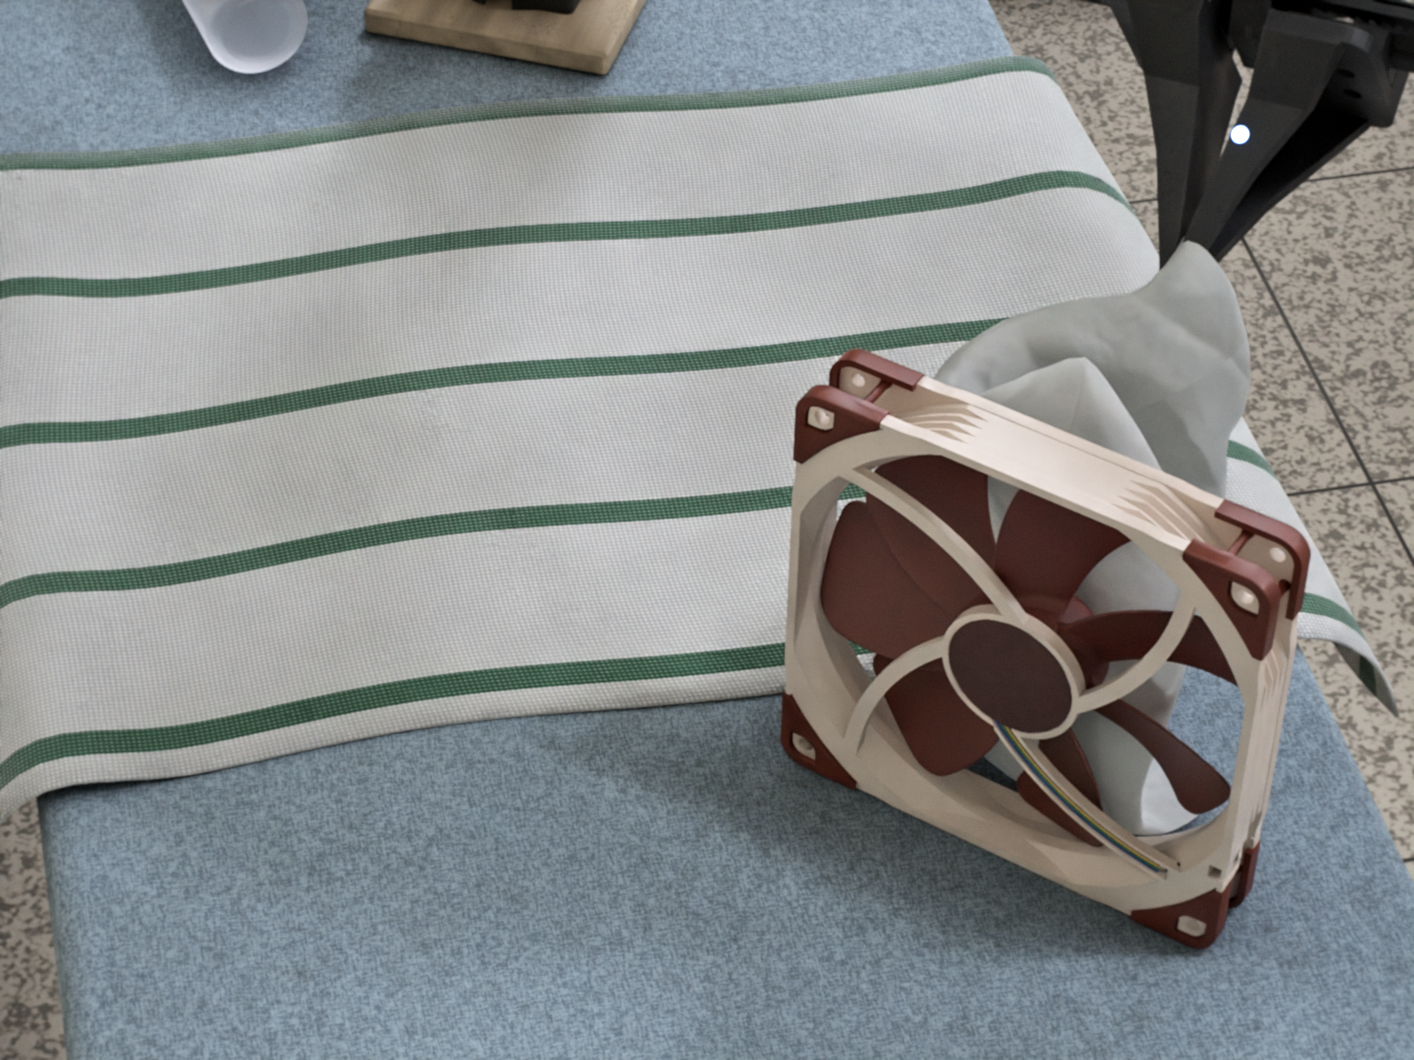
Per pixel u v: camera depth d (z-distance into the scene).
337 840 1.036
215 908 1.016
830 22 1.337
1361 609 2.388
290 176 1.260
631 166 1.268
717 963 1.005
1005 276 1.226
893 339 1.202
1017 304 1.215
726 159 1.272
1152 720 0.976
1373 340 2.591
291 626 1.097
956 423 0.959
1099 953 1.010
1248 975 1.005
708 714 1.075
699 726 1.071
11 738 1.063
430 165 1.266
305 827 1.039
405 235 1.238
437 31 1.316
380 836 1.037
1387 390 2.551
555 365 1.190
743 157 1.273
